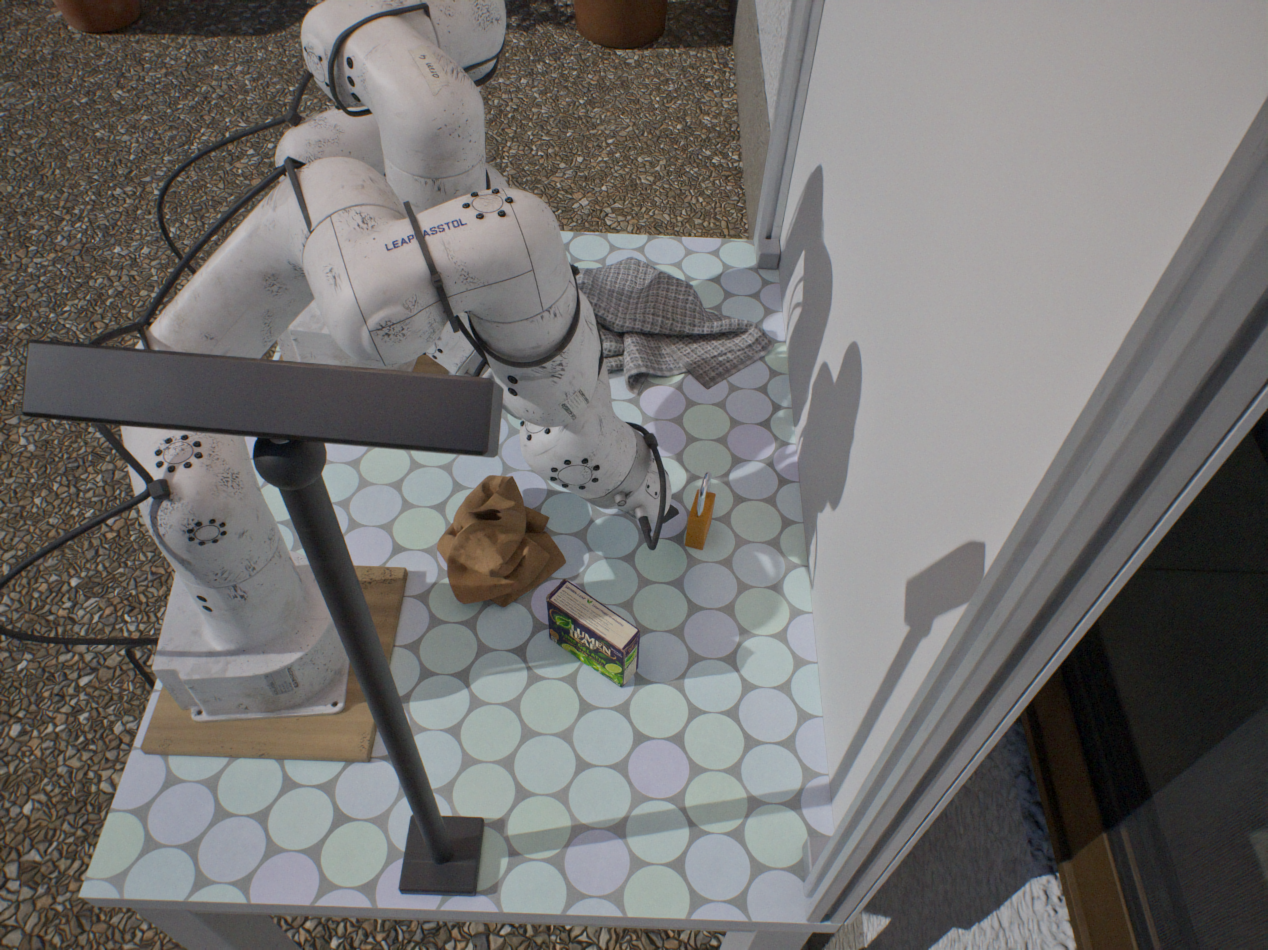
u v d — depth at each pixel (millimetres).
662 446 1069
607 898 776
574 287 684
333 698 854
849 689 784
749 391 1125
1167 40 351
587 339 722
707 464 1055
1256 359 279
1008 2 505
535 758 845
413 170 735
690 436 1079
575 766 842
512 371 704
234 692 809
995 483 494
